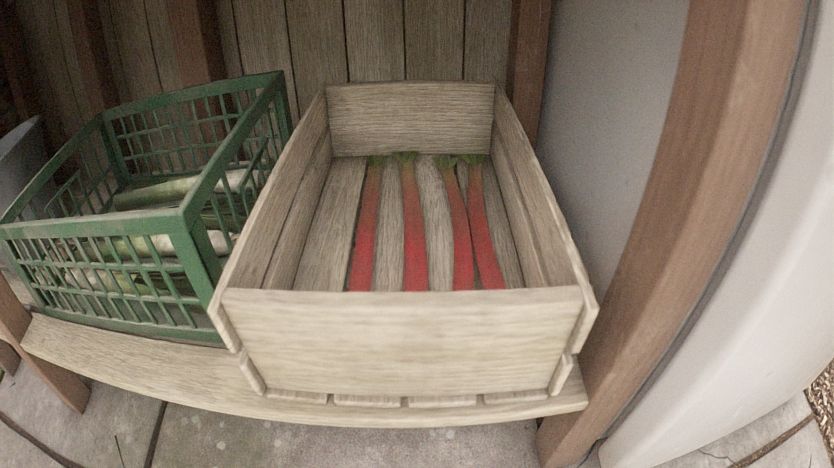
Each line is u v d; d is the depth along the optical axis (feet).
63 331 1.135
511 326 0.877
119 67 2.062
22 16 1.505
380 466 1.515
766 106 0.463
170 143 2.500
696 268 0.702
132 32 1.930
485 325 0.871
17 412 1.216
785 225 0.513
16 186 1.210
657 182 0.729
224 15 2.000
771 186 0.557
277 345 0.924
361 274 1.421
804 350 0.829
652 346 0.877
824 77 0.357
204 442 1.508
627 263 0.875
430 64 2.310
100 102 1.789
